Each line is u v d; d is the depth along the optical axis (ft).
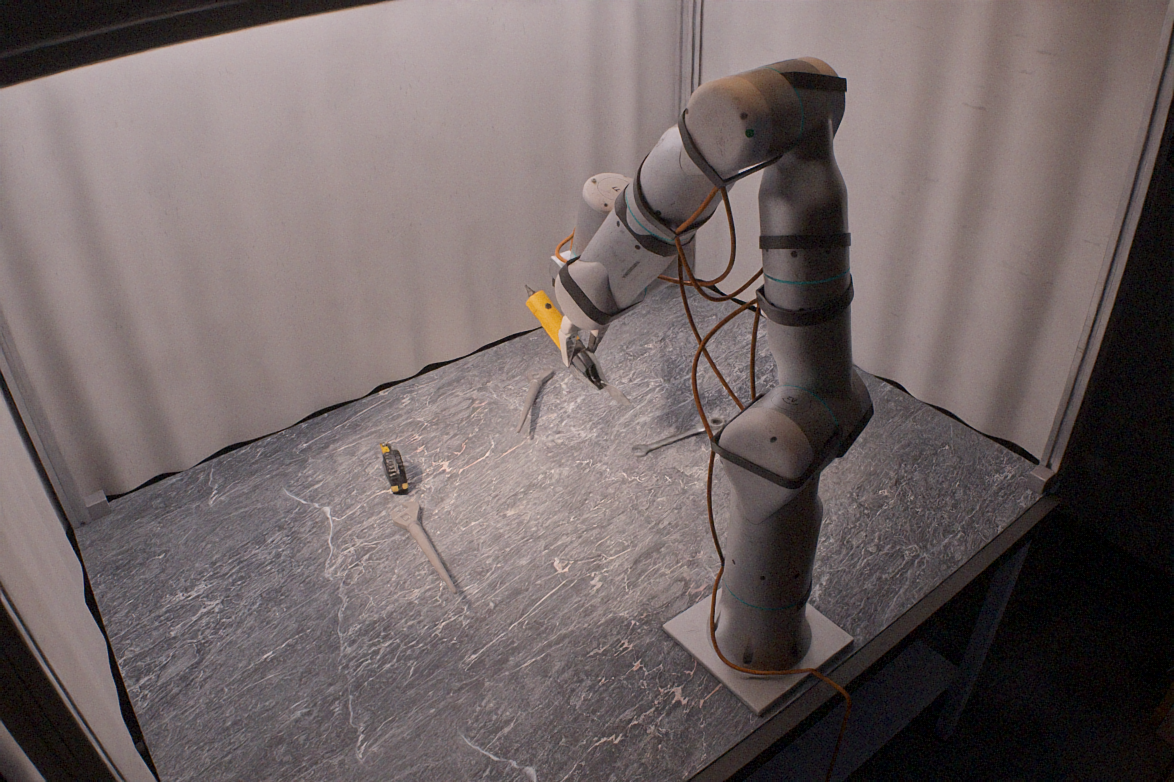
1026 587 8.103
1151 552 8.179
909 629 4.284
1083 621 7.701
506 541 4.894
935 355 5.691
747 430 3.363
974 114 4.794
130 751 3.335
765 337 6.666
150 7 1.189
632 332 6.771
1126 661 7.275
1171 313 7.212
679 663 4.161
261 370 5.536
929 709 7.027
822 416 3.430
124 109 4.319
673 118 6.745
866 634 4.260
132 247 4.666
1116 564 8.279
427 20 5.150
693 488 5.231
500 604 4.504
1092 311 4.497
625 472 5.372
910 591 4.484
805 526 3.592
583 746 3.790
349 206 5.453
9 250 4.267
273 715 3.927
